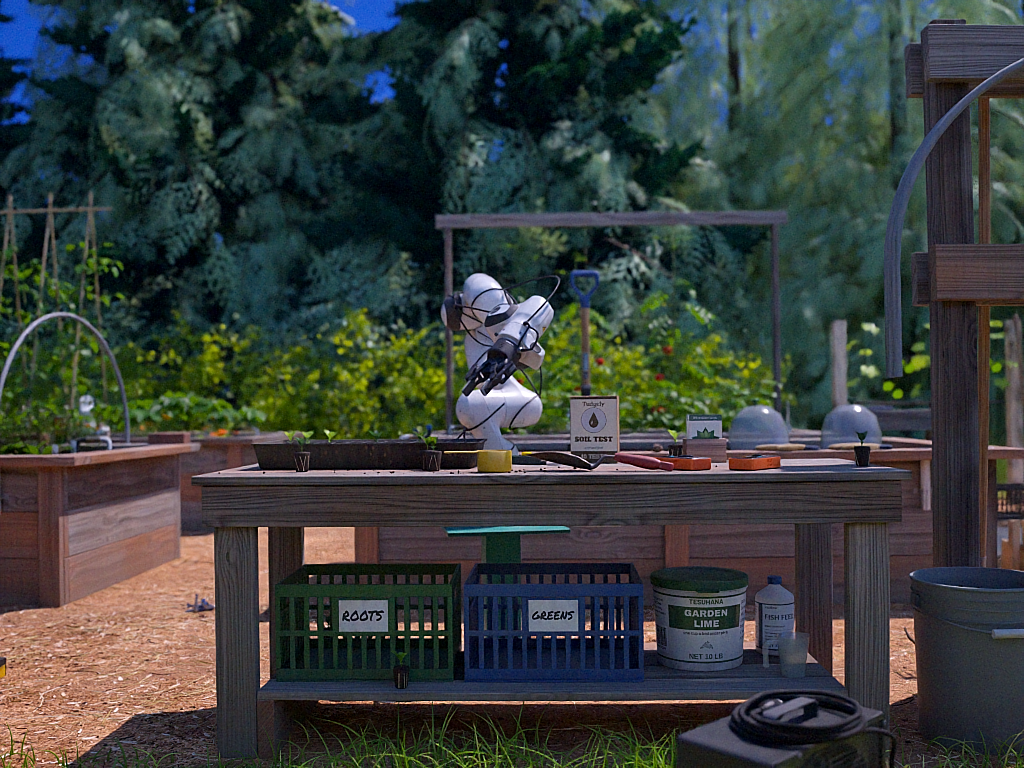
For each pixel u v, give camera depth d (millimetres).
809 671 2230
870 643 2078
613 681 2168
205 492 2103
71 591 3839
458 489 2088
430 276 13343
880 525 2083
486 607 2476
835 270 12798
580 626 2175
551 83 11616
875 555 2082
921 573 2308
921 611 2147
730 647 2258
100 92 12674
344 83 14892
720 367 11166
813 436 5957
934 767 1899
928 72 2425
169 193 11906
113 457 4045
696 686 2128
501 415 2795
